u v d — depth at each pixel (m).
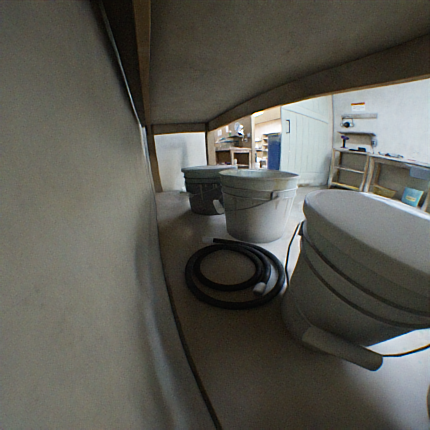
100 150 0.166
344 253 0.095
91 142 0.135
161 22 0.086
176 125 0.984
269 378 0.120
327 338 0.091
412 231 0.076
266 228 0.423
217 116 0.851
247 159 3.739
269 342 0.181
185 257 0.416
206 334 0.207
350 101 1.286
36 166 0.053
